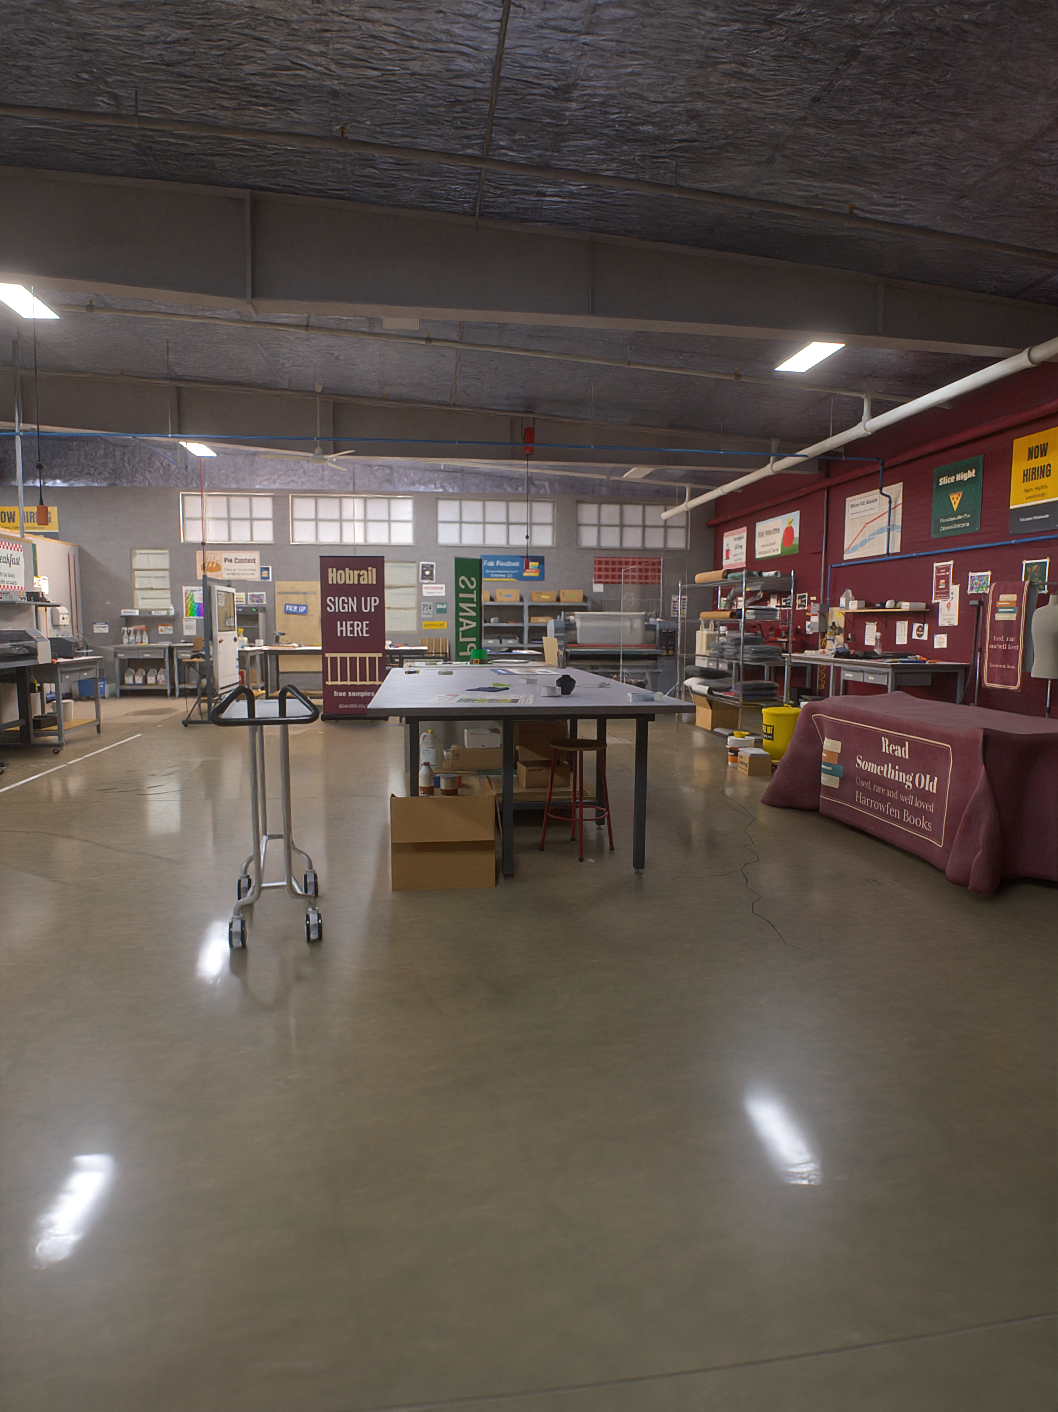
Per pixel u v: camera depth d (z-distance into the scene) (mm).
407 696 3970
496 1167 1785
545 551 14236
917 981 2724
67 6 3331
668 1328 1356
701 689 8039
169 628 13548
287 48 3578
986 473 7451
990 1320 1351
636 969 2840
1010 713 4405
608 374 8068
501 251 5199
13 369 7998
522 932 3182
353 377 8711
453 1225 1605
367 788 5942
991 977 2746
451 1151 1840
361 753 7533
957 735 3705
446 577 14064
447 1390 1237
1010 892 3632
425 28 3410
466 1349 1314
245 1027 2405
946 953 2957
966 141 3894
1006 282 5368
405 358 7973
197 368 8670
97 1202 1644
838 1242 1550
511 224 5112
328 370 8508
